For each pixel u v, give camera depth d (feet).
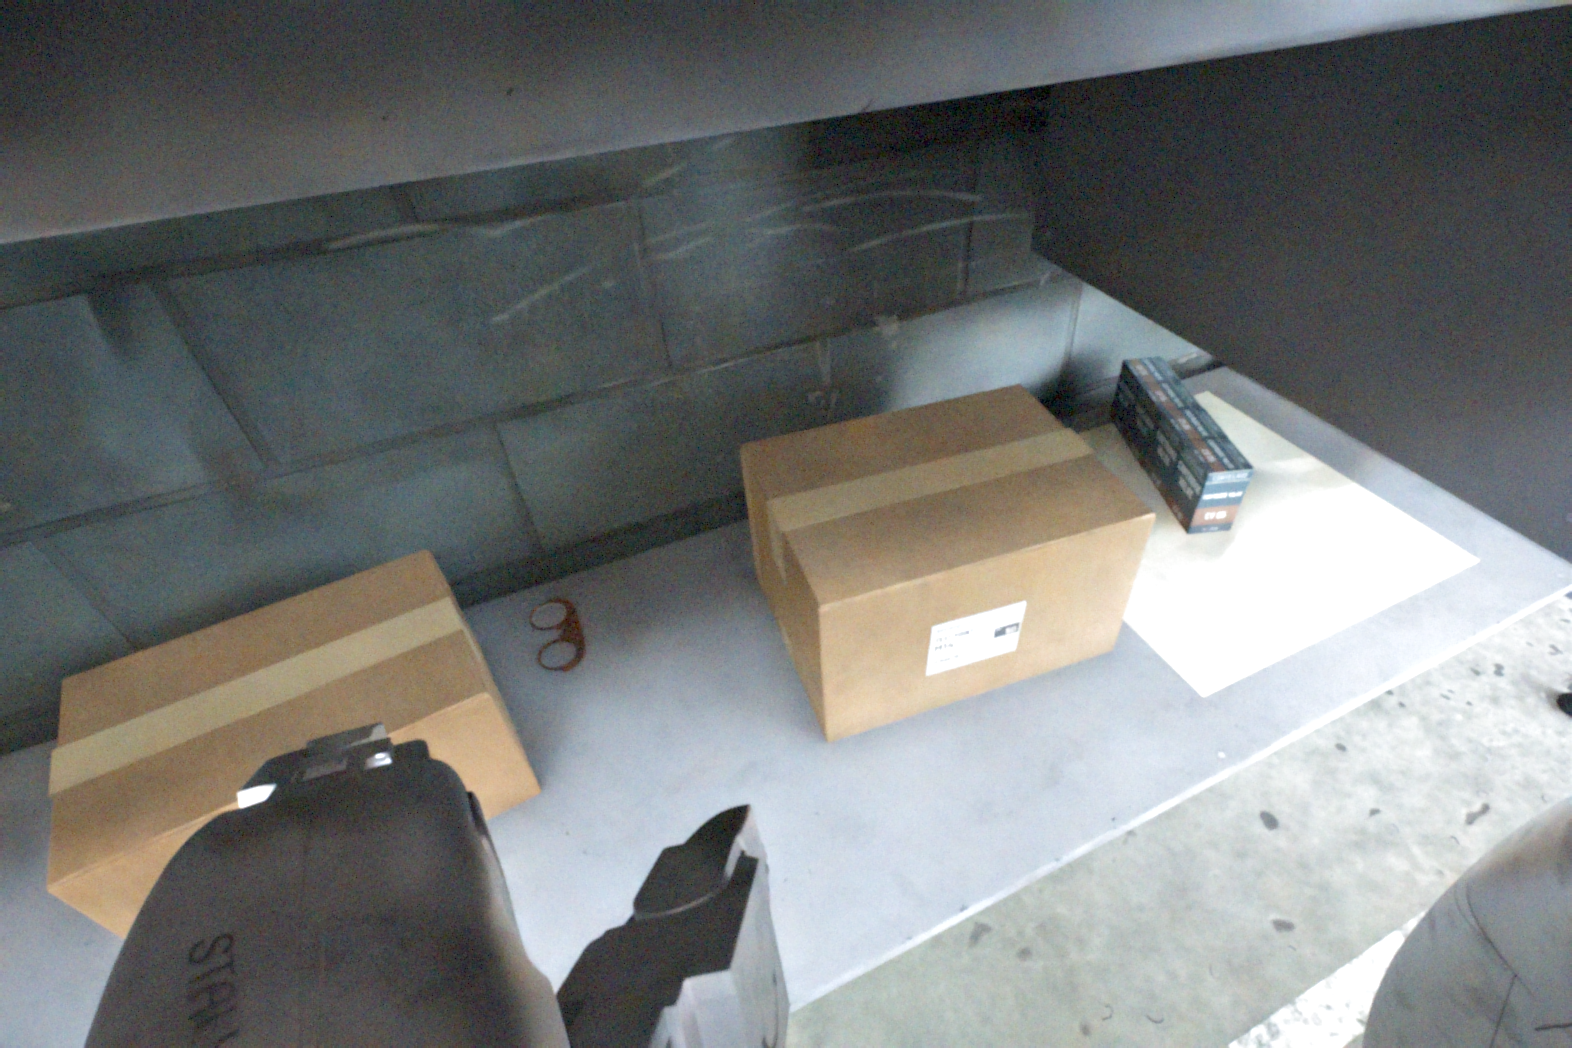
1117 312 3.896
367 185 0.333
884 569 2.293
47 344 2.131
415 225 2.345
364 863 0.273
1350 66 1.808
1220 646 2.913
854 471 2.639
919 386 3.610
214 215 2.124
